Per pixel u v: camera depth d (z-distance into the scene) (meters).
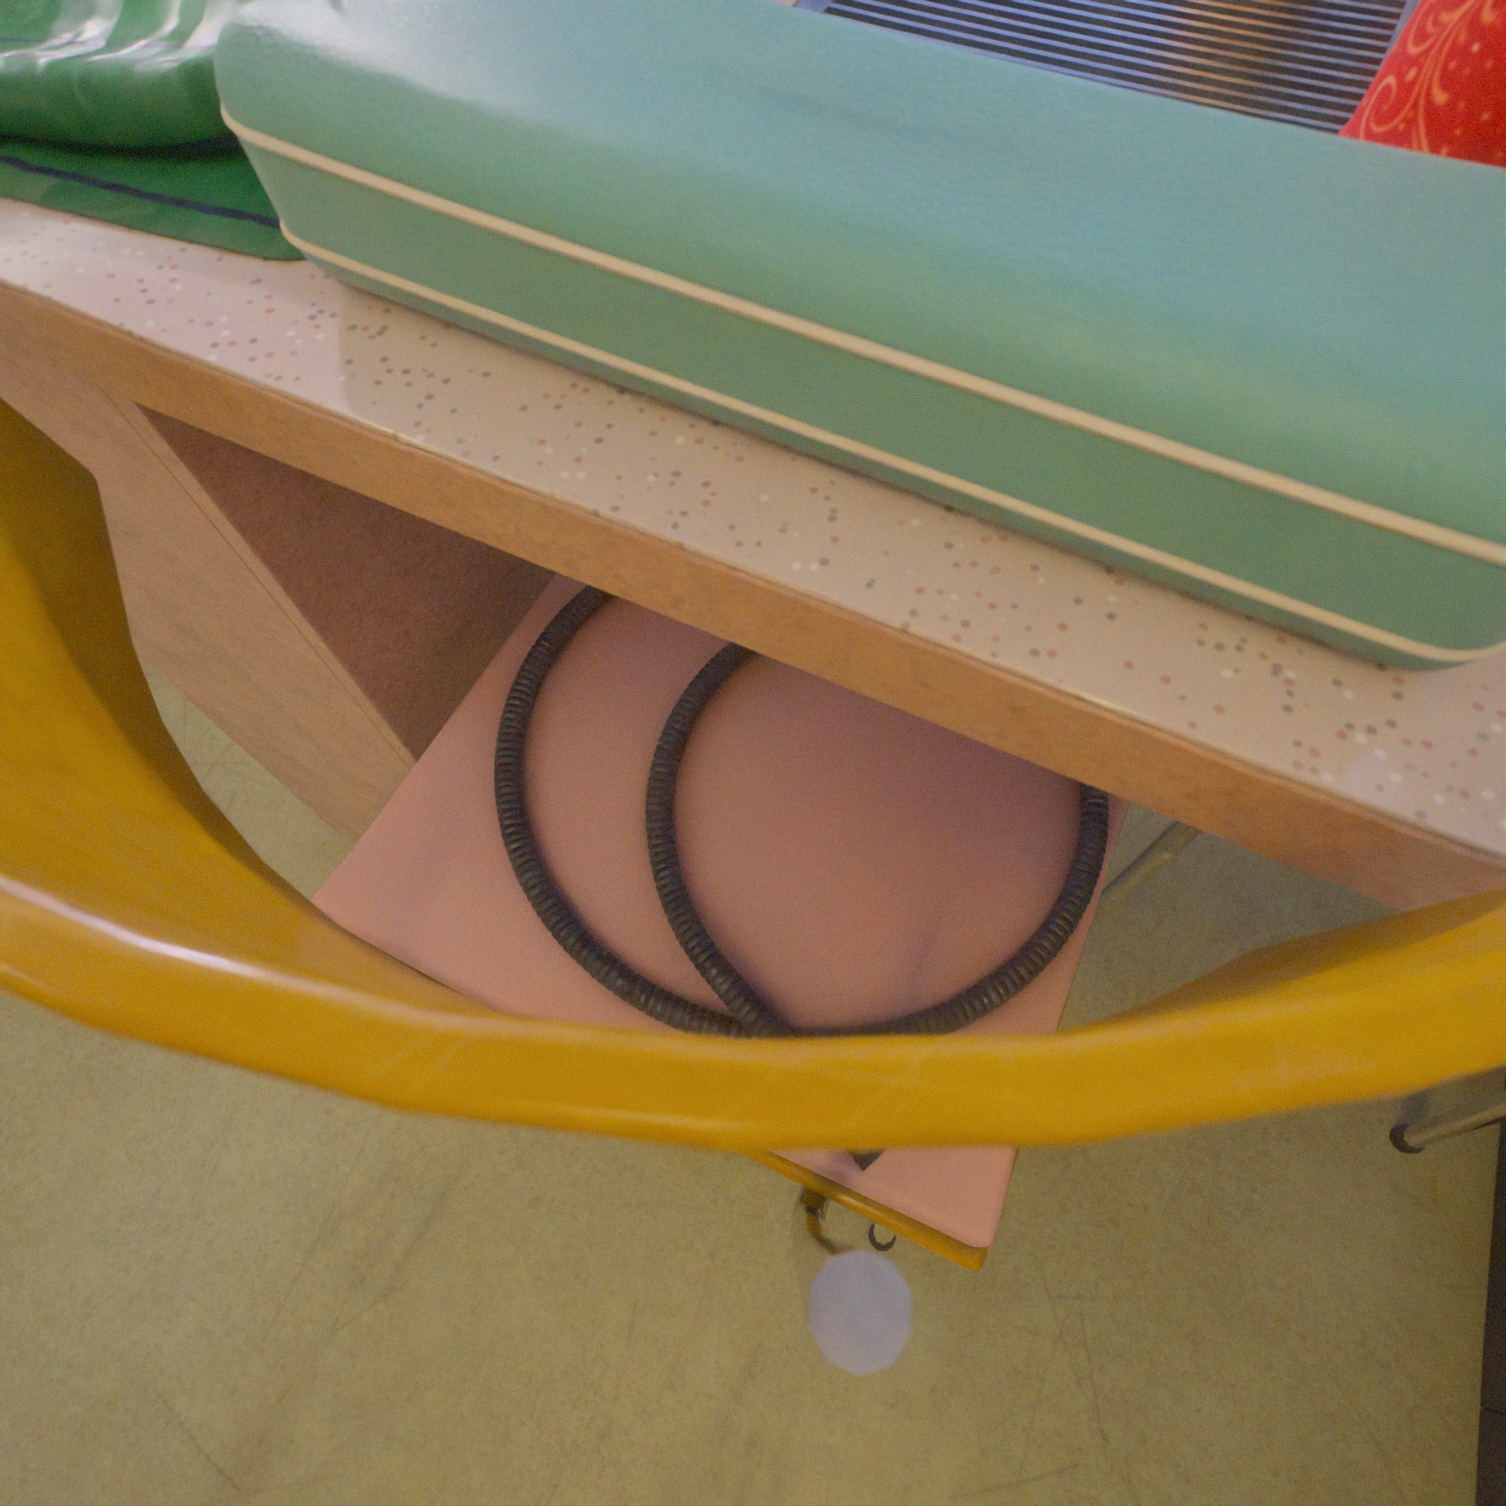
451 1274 0.782
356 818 0.829
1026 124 0.175
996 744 0.207
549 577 0.619
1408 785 0.171
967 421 0.172
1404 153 0.169
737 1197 0.809
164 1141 0.834
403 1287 0.778
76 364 0.261
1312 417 0.145
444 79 0.184
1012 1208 0.804
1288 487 0.151
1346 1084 0.089
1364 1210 0.804
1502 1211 0.793
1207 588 0.178
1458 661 0.167
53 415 0.365
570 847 0.477
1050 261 0.155
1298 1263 0.784
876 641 0.195
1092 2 0.311
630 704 0.518
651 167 0.171
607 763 0.500
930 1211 0.396
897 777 0.495
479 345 0.231
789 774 0.496
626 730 0.510
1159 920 0.928
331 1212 0.805
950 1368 0.749
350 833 0.920
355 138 0.190
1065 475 0.171
